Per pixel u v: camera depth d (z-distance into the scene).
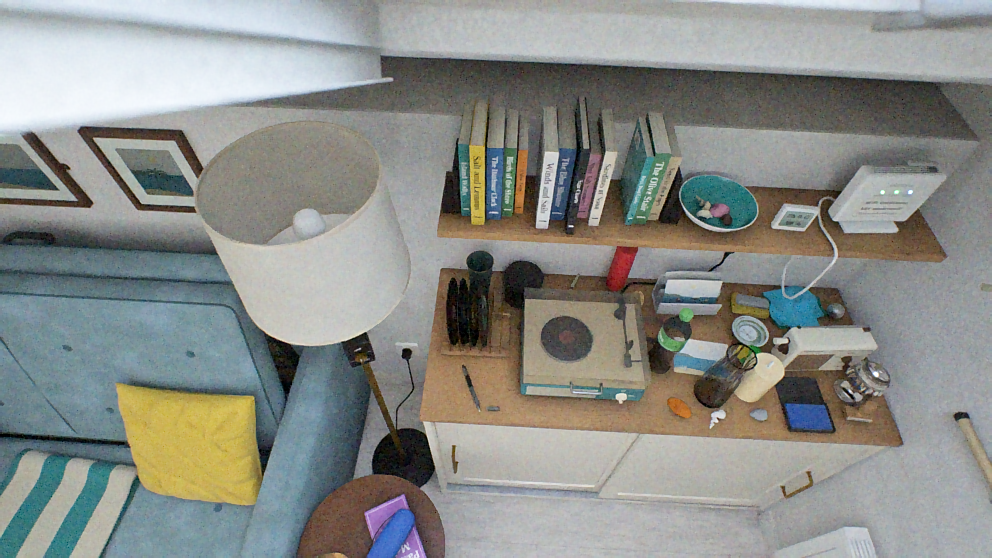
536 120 1.084
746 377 1.226
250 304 0.863
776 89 1.163
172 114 1.119
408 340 1.887
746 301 1.411
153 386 1.398
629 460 1.470
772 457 1.410
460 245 1.431
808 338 1.243
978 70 0.477
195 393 1.366
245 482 1.414
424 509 1.366
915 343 1.213
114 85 0.175
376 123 1.112
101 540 1.399
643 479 1.640
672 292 1.390
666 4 0.363
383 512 1.336
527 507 1.884
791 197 1.176
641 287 1.481
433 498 1.898
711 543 1.819
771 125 1.082
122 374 1.374
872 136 1.068
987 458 0.988
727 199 1.151
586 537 1.826
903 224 1.131
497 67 1.198
